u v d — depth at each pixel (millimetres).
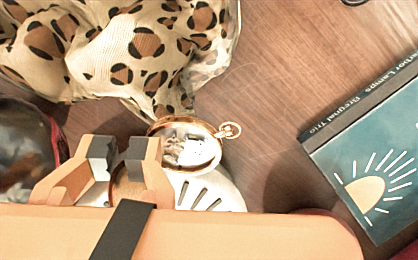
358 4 241
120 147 257
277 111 266
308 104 268
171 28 184
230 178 277
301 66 255
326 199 305
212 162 196
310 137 267
